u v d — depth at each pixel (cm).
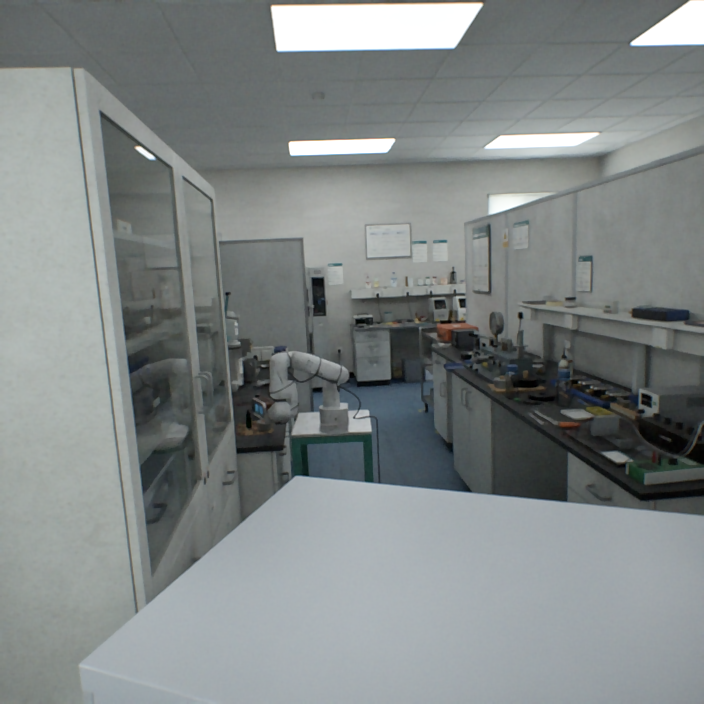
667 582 88.1
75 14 285.8
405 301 760.8
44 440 95.7
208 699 68.3
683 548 98.1
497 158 728.4
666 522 108.0
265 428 252.7
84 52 332.1
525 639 76.4
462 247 755.8
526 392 283.9
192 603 88.7
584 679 68.6
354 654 75.0
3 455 95.5
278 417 235.5
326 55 355.7
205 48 335.8
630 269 276.4
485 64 385.2
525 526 109.2
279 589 91.4
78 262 91.6
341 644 77.2
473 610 83.4
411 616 82.6
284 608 86.1
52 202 89.9
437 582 91.2
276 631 80.7
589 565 94.1
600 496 178.4
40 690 102.8
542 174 749.5
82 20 292.7
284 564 99.2
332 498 127.2
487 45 351.1
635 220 269.8
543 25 326.3
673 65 405.5
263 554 103.2
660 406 208.5
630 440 188.9
